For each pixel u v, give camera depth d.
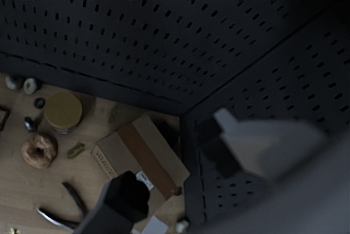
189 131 0.618
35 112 0.403
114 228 0.056
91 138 0.472
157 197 0.385
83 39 0.334
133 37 0.347
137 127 0.444
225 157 0.053
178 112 0.664
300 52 0.315
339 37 0.238
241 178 0.384
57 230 0.309
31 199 0.307
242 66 0.444
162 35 0.348
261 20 0.313
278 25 0.320
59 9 0.260
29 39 0.303
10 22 0.252
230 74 0.474
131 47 0.371
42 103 0.419
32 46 0.322
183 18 0.313
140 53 0.390
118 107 0.570
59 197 0.351
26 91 0.391
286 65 0.343
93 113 0.510
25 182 0.316
